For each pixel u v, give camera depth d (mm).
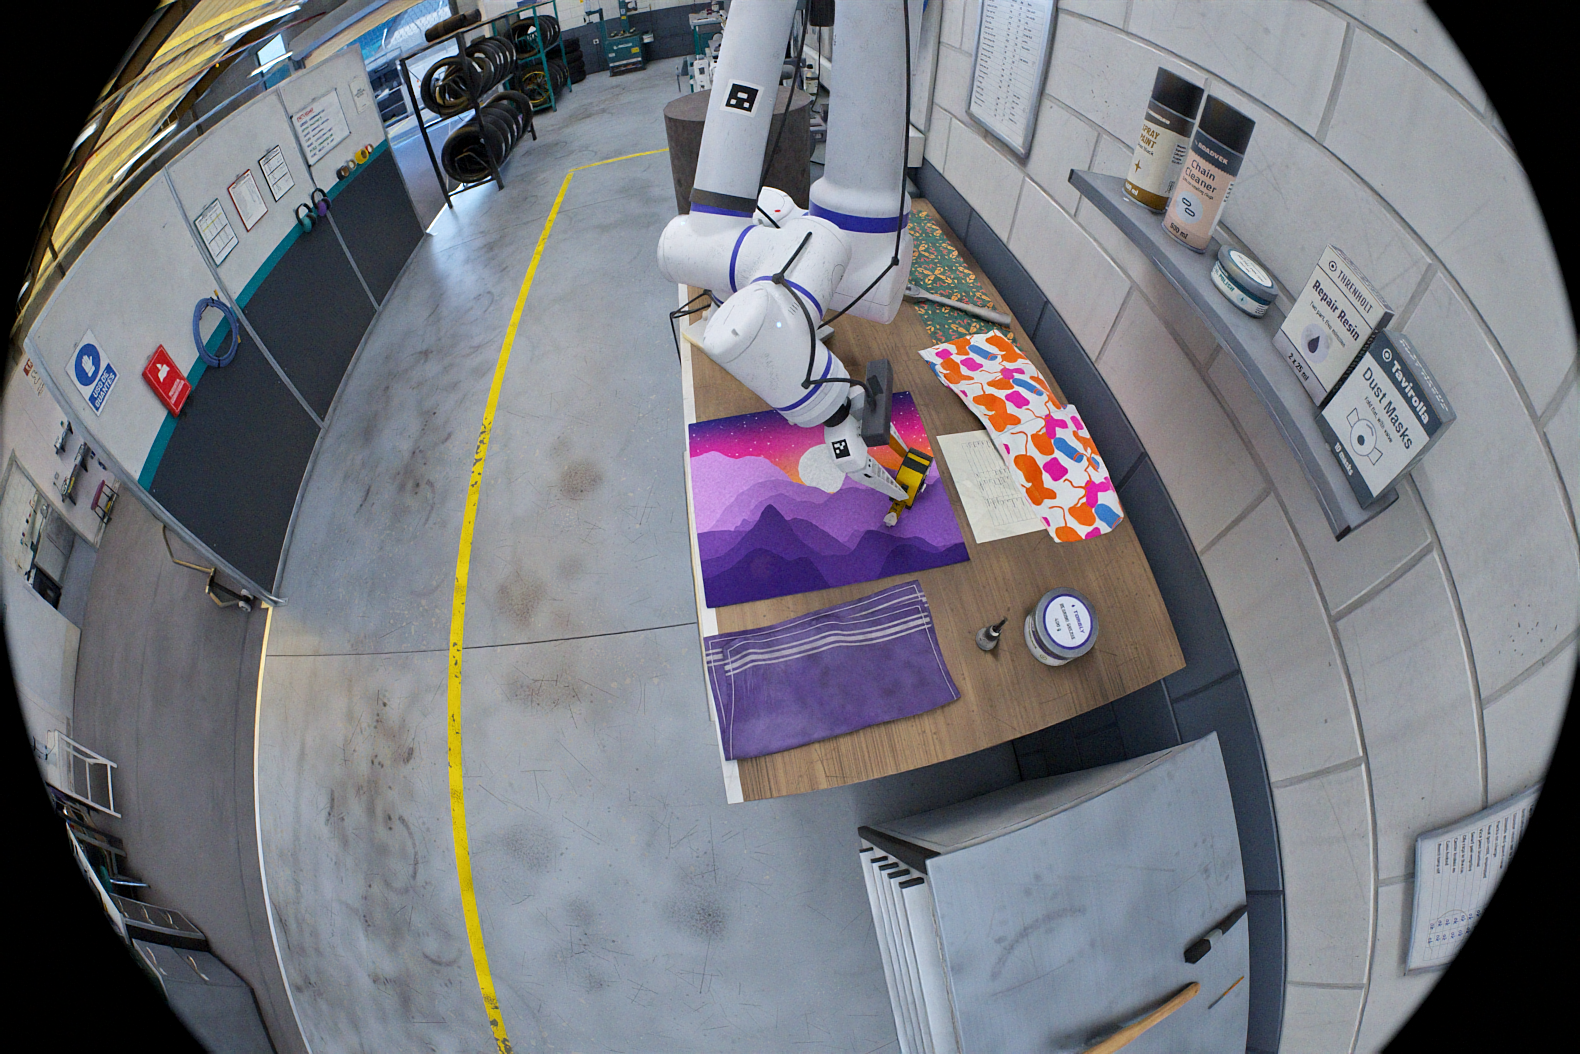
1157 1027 298
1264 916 362
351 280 2356
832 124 609
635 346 2349
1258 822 452
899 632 720
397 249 2886
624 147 3881
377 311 2707
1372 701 288
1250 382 360
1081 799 563
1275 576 486
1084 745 1018
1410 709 220
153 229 583
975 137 1042
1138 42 446
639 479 1954
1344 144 209
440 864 1164
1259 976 303
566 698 1518
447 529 1845
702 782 1394
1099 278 783
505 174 3876
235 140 933
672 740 1461
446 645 1591
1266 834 426
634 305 2521
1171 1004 305
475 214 3422
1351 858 239
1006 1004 378
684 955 1095
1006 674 683
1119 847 474
